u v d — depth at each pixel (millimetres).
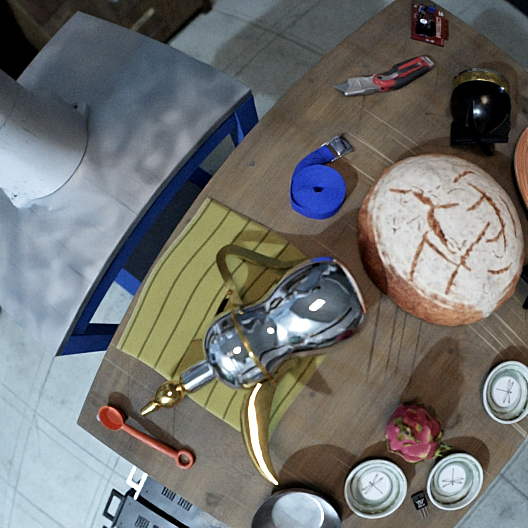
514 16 772
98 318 1144
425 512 544
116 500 1384
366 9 784
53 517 1387
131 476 851
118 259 391
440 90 341
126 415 459
